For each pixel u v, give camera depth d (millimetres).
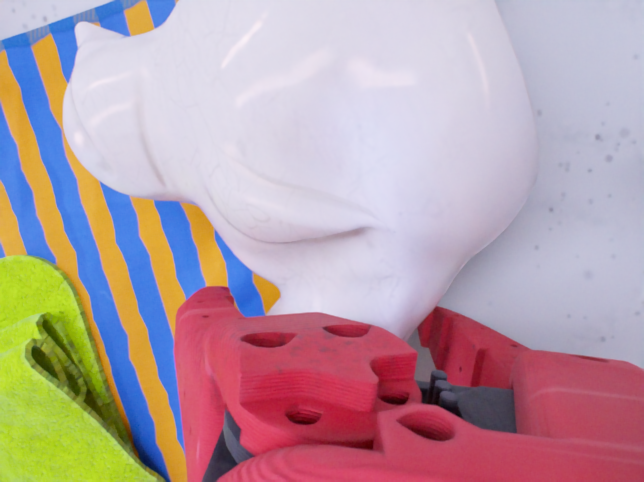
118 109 95
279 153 81
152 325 153
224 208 87
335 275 98
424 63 76
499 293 138
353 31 76
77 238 152
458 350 102
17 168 151
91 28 107
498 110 78
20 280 154
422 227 84
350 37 76
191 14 86
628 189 129
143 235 149
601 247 132
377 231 86
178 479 160
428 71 76
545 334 137
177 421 157
